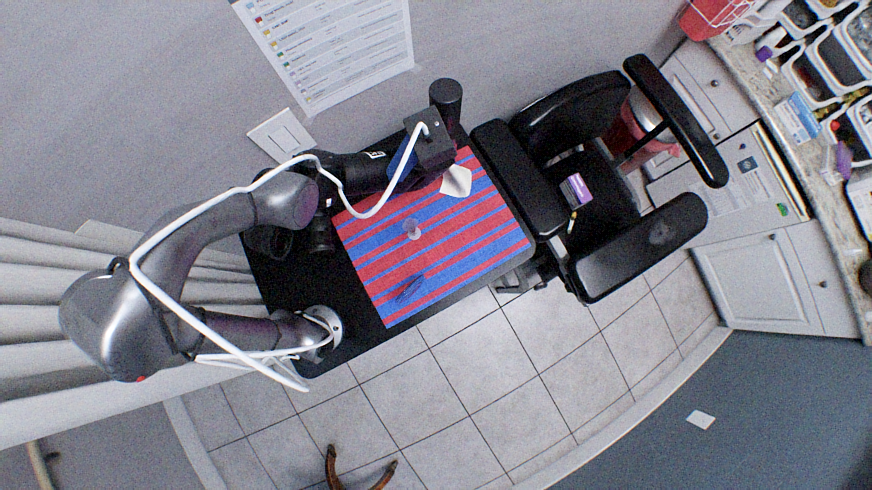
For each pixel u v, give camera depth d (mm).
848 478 352
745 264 1102
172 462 1047
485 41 505
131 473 812
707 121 1005
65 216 268
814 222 703
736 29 712
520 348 1446
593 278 602
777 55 754
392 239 612
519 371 1424
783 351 903
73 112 188
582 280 600
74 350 252
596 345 1447
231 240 659
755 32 696
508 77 671
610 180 957
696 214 633
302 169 350
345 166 387
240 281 821
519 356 1438
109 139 246
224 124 362
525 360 1434
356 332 580
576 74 820
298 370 562
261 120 404
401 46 423
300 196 309
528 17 484
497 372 1423
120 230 371
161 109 271
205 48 247
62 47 138
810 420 570
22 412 164
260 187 280
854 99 557
